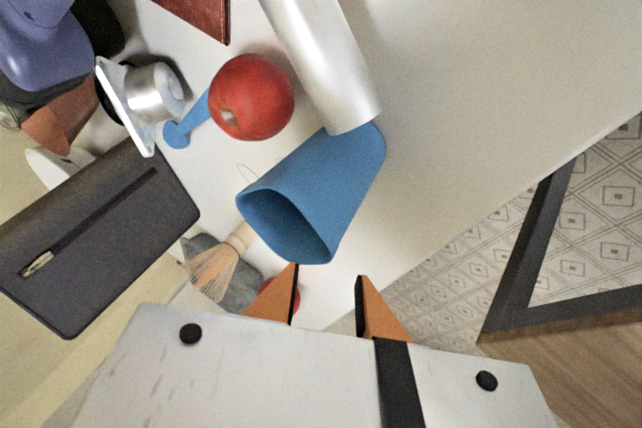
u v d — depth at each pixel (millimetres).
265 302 152
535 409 108
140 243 510
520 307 435
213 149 432
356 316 168
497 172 250
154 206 517
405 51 229
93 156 626
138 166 490
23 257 408
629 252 1144
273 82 261
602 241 1169
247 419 91
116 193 474
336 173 240
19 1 241
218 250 469
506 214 1301
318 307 575
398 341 119
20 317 1143
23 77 261
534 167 233
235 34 295
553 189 539
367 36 236
